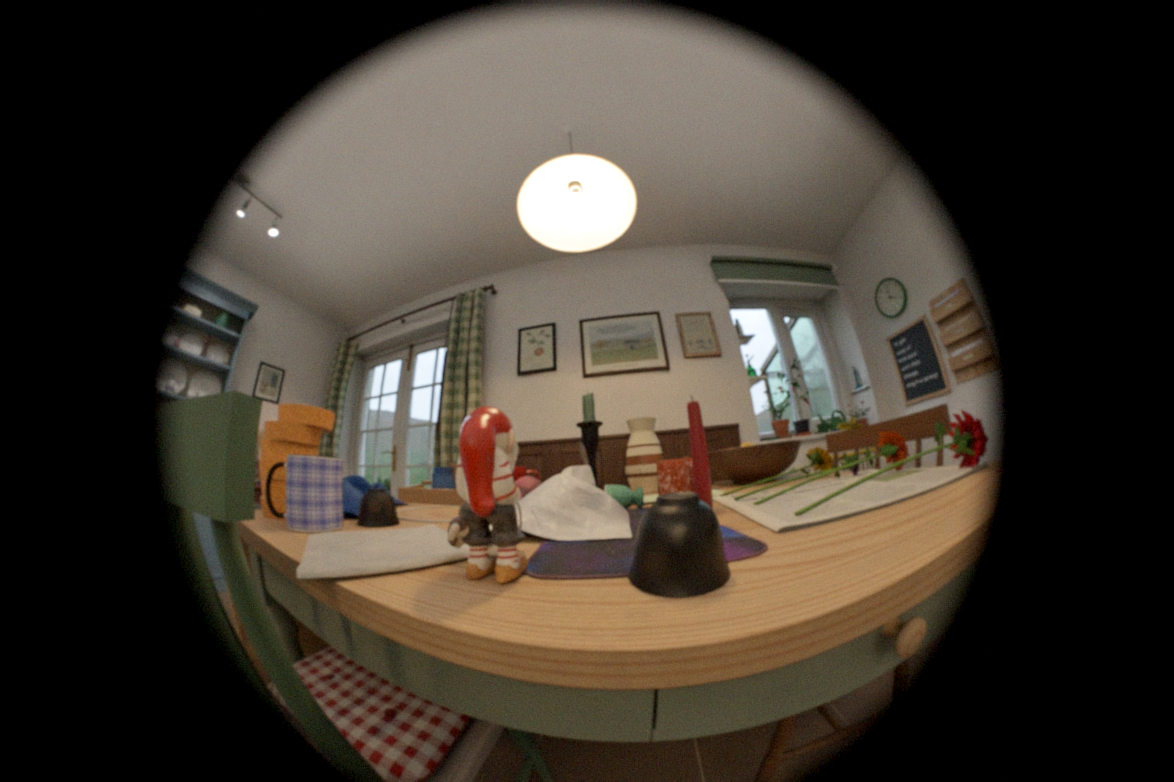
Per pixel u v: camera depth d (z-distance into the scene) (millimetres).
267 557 134
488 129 761
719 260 1495
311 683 149
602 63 483
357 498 341
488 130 766
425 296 1959
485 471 161
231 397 56
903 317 857
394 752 109
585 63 484
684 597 118
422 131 677
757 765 219
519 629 99
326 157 575
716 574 124
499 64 452
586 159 524
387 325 1998
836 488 286
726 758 275
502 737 419
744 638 73
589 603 125
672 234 1521
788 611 79
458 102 588
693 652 76
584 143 896
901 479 205
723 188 1091
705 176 1034
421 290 1880
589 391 1520
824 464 455
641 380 1477
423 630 96
